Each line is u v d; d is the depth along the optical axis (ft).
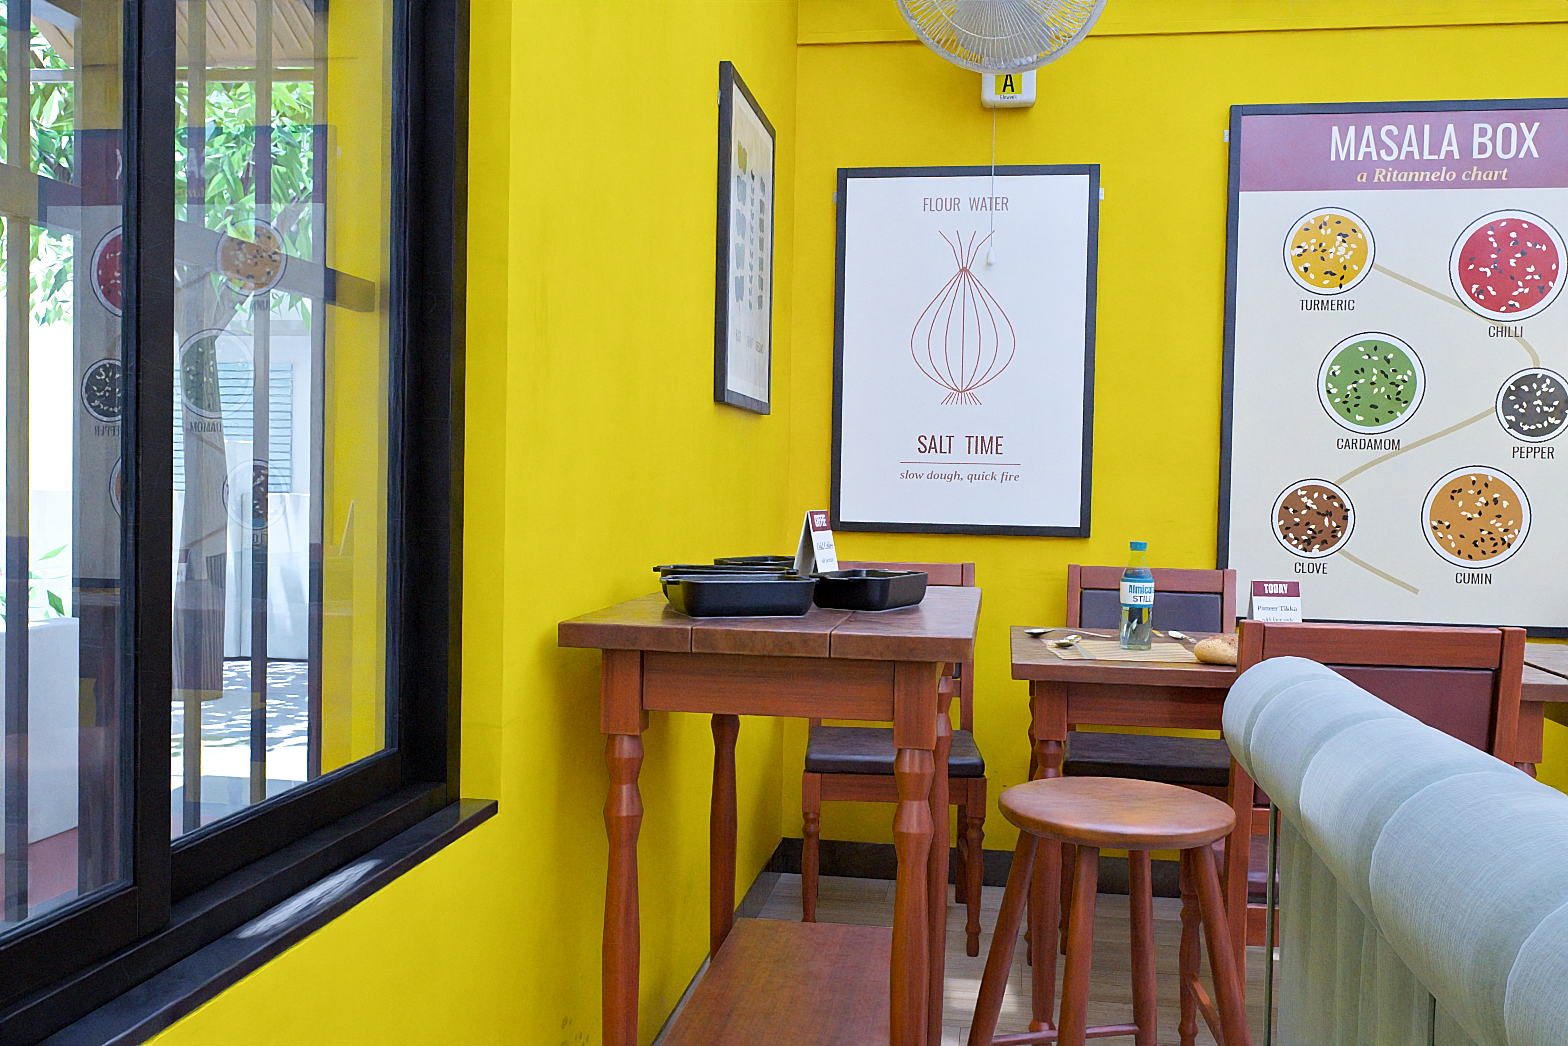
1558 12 11.397
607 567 6.839
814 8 12.383
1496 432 11.530
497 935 5.442
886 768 10.430
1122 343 12.046
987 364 12.163
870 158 12.342
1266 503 11.830
